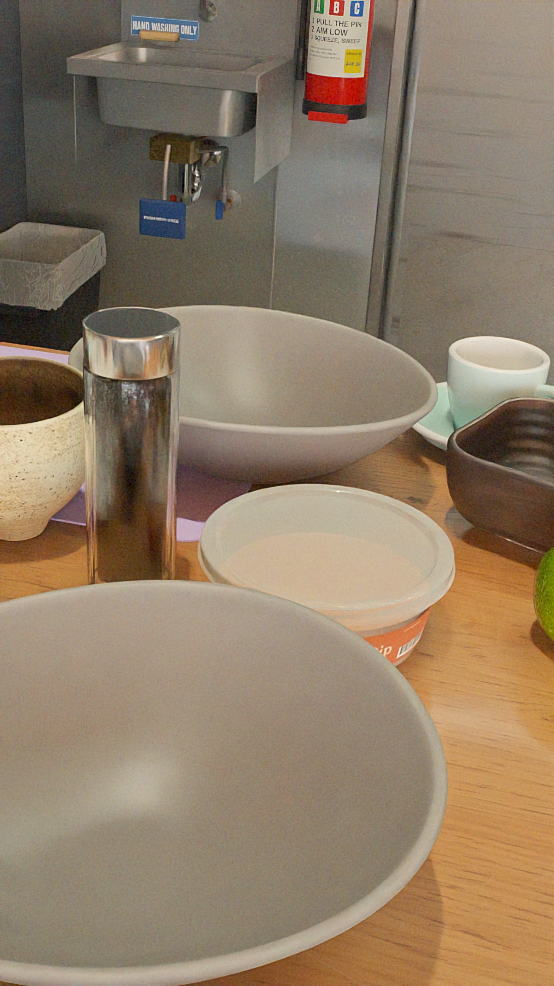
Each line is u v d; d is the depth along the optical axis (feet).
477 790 1.522
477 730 1.633
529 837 1.451
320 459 2.071
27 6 9.437
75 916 1.272
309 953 1.272
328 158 9.426
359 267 9.767
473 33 8.902
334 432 1.981
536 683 1.741
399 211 9.624
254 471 2.115
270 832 1.346
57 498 1.922
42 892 1.299
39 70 9.647
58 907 1.281
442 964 1.270
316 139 9.381
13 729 1.418
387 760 1.302
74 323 9.600
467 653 1.799
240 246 9.922
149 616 1.509
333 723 1.394
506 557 2.071
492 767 1.565
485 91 9.066
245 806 1.391
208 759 1.447
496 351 2.513
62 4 9.367
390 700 1.354
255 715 1.456
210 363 2.483
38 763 1.416
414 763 1.263
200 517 2.125
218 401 2.451
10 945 1.177
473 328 9.920
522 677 1.752
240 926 1.214
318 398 2.421
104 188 9.970
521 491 1.971
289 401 2.445
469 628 1.861
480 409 2.383
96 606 1.496
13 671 1.439
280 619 1.490
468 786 1.528
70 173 9.980
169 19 9.073
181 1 8.995
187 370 2.458
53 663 1.463
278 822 1.351
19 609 1.459
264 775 1.408
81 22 9.395
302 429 1.971
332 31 8.462
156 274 10.210
